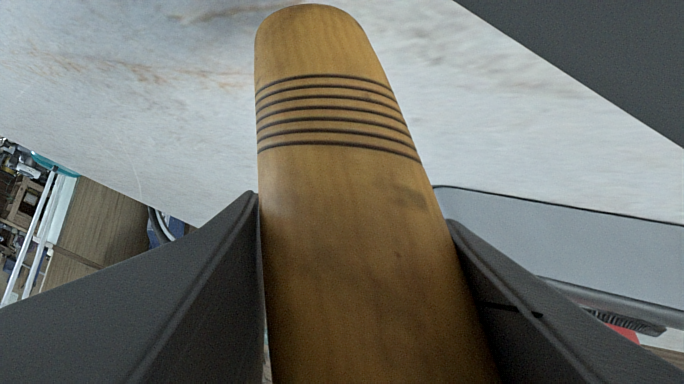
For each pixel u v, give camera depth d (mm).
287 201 54
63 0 146
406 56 99
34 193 4832
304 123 59
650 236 107
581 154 100
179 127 199
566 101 88
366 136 52
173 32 134
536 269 115
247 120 164
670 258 102
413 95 110
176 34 135
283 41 72
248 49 125
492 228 126
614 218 113
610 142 92
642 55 71
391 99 58
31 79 226
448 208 137
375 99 56
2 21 180
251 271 56
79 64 184
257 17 111
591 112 88
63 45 175
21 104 275
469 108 105
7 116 320
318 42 66
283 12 77
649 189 100
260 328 54
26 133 342
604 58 75
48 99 243
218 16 118
